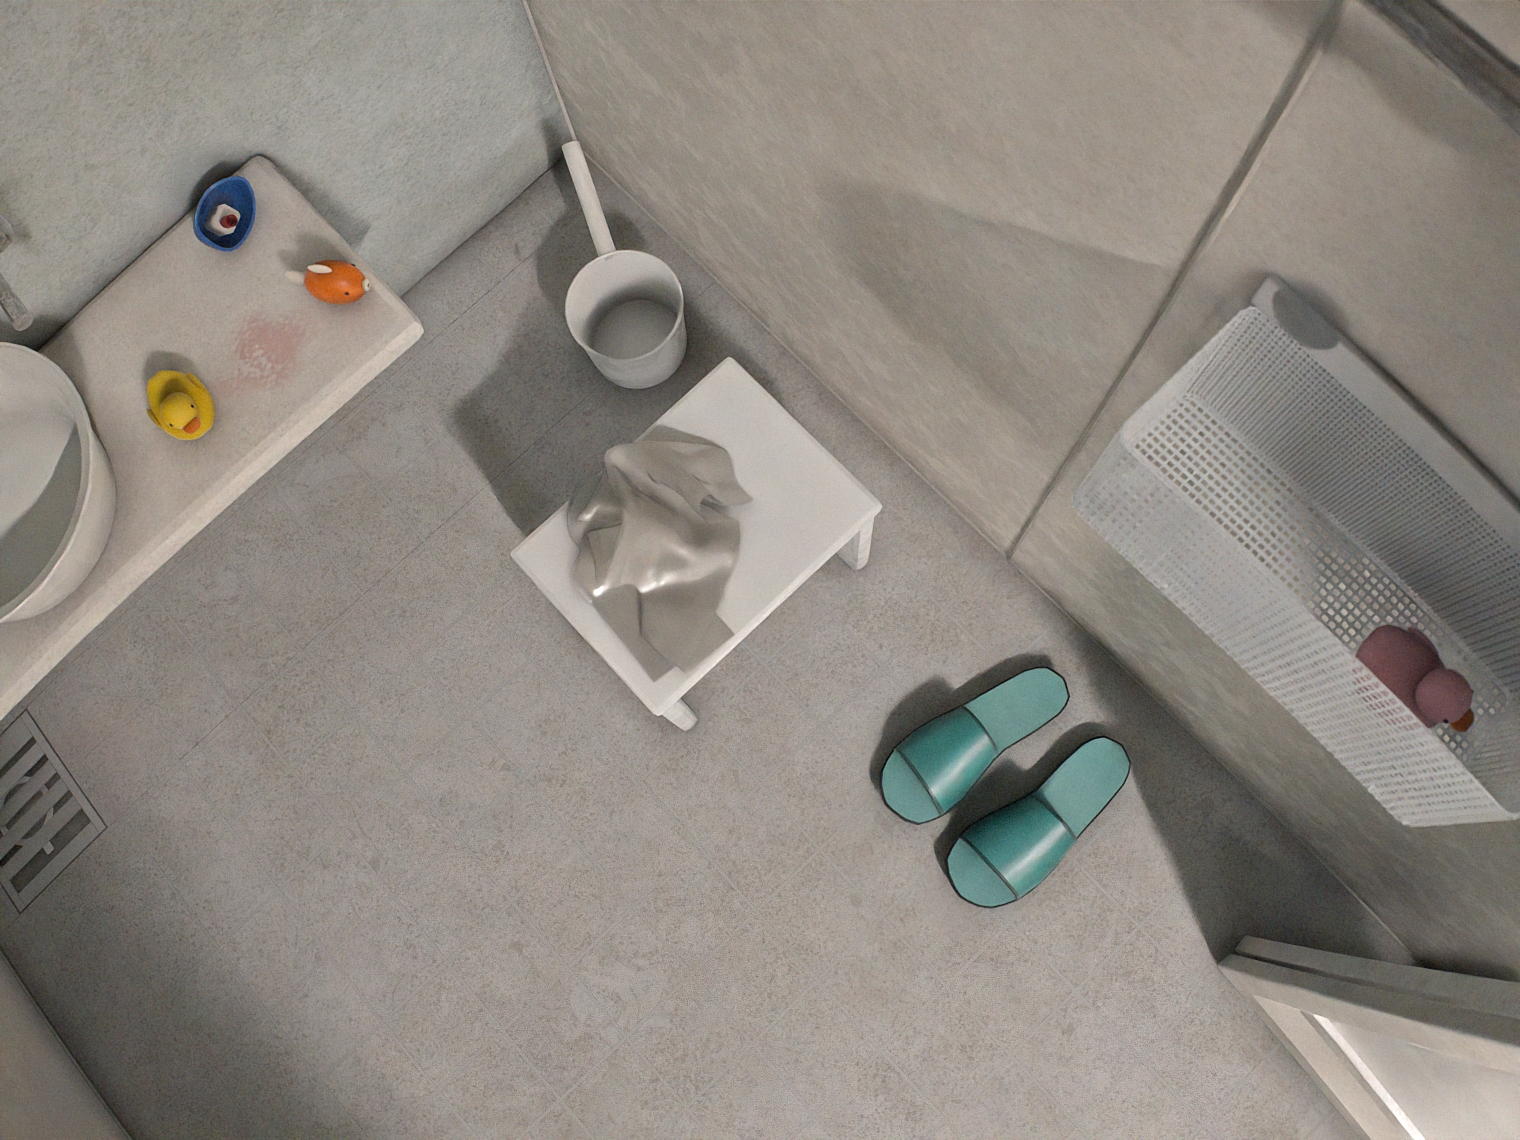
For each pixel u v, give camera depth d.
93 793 1.457
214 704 1.471
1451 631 0.748
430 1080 1.348
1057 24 0.634
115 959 1.408
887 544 1.447
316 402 1.131
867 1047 1.319
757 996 1.341
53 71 0.944
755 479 1.208
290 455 1.538
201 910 1.413
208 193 1.137
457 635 1.465
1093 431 0.982
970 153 0.811
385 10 1.186
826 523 1.192
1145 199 0.691
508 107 1.446
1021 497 1.237
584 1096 1.331
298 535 1.512
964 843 1.340
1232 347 0.723
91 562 1.093
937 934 1.340
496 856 1.400
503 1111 1.334
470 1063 1.349
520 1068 1.344
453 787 1.423
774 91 0.987
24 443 1.142
